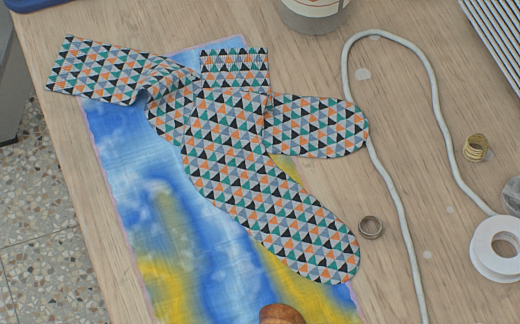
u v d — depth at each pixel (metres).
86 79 1.120
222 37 1.152
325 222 1.055
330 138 1.098
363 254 1.045
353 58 1.144
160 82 1.092
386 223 1.060
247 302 1.019
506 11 1.050
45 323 1.941
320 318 1.014
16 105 2.007
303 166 1.086
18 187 2.059
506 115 1.117
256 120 1.096
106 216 1.056
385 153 1.094
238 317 1.012
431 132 1.106
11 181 2.064
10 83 1.949
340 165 1.087
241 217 1.055
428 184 1.080
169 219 1.055
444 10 1.174
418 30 1.161
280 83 1.128
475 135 1.088
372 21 1.165
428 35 1.159
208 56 1.136
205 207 1.062
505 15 1.058
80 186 1.070
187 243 1.044
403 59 1.145
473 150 1.079
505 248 1.051
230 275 1.031
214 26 1.157
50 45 1.142
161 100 1.102
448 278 1.036
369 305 1.022
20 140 2.103
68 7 1.164
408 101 1.122
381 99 1.122
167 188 1.070
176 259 1.037
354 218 1.062
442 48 1.152
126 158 1.083
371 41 1.154
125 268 1.033
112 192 1.066
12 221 2.027
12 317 1.944
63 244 2.009
